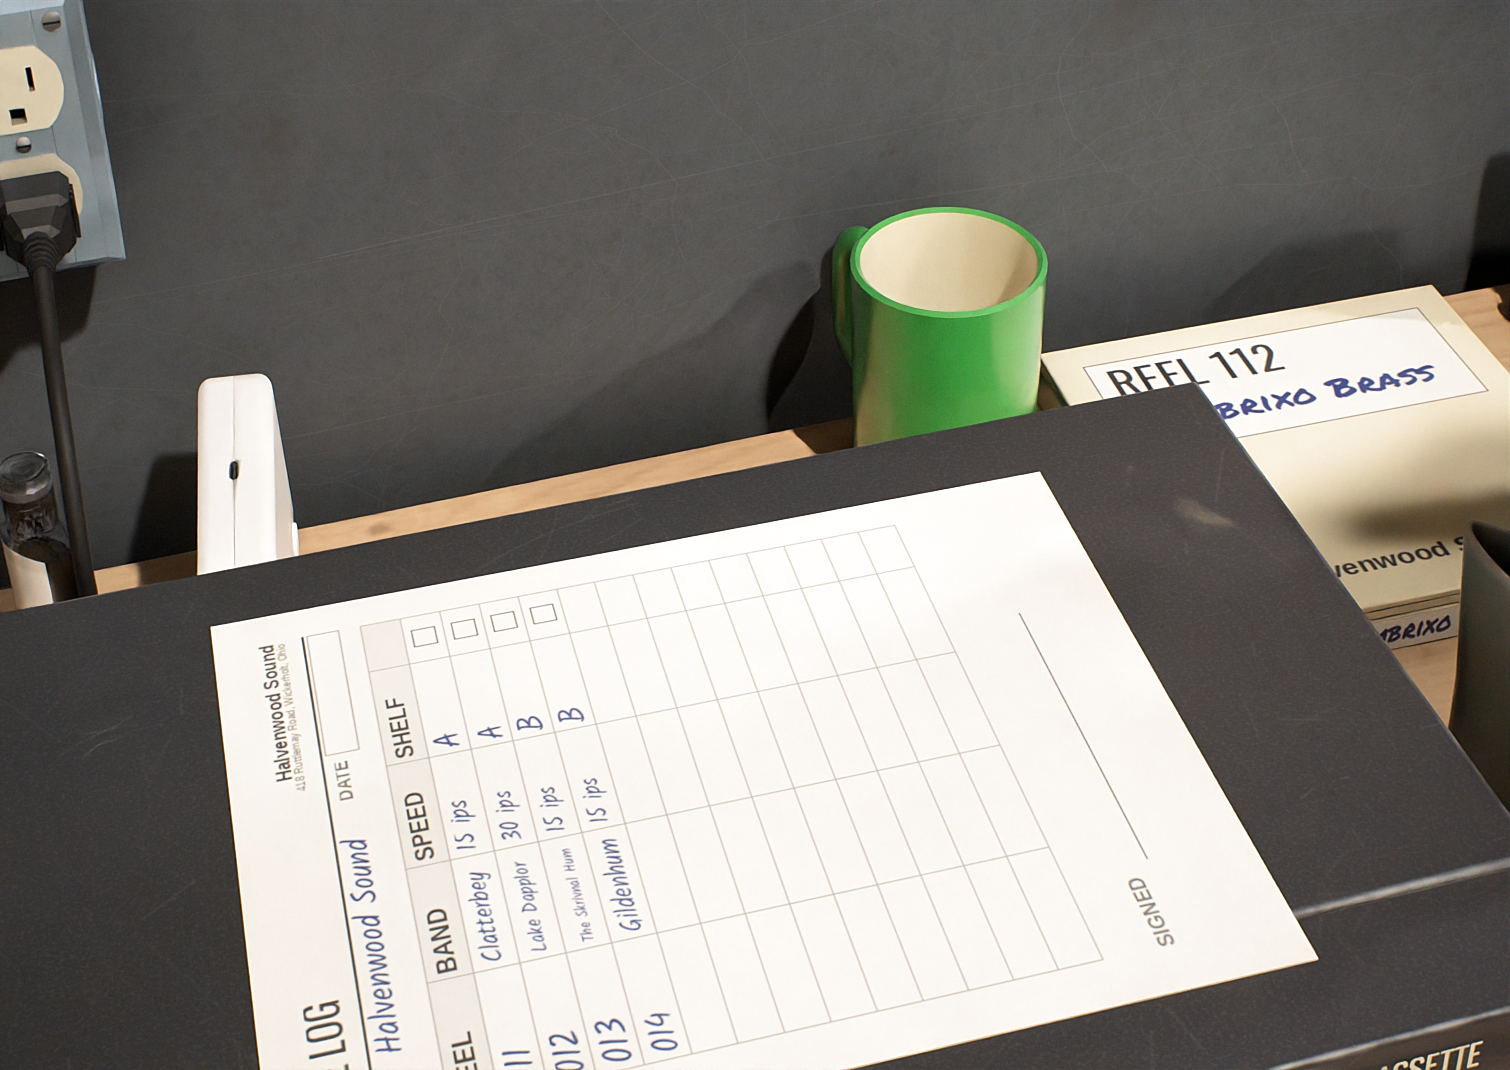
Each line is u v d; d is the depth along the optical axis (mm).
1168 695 731
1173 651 746
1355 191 1113
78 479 796
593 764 712
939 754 712
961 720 723
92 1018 642
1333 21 1063
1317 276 1132
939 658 745
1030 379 980
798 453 1047
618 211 1007
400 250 987
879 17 997
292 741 723
